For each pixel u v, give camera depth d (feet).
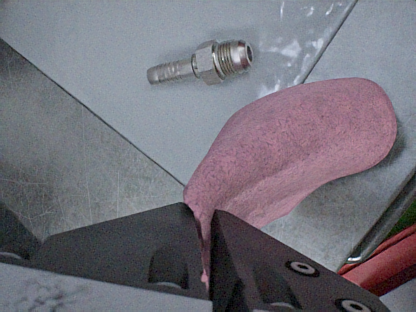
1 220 1.225
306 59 0.887
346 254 0.871
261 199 0.587
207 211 0.414
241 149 0.477
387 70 0.832
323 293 0.301
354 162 0.641
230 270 0.325
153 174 1.033
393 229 3.507
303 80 0.892
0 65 1.210
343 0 0.856
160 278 0.268
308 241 0.899
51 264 0.254
